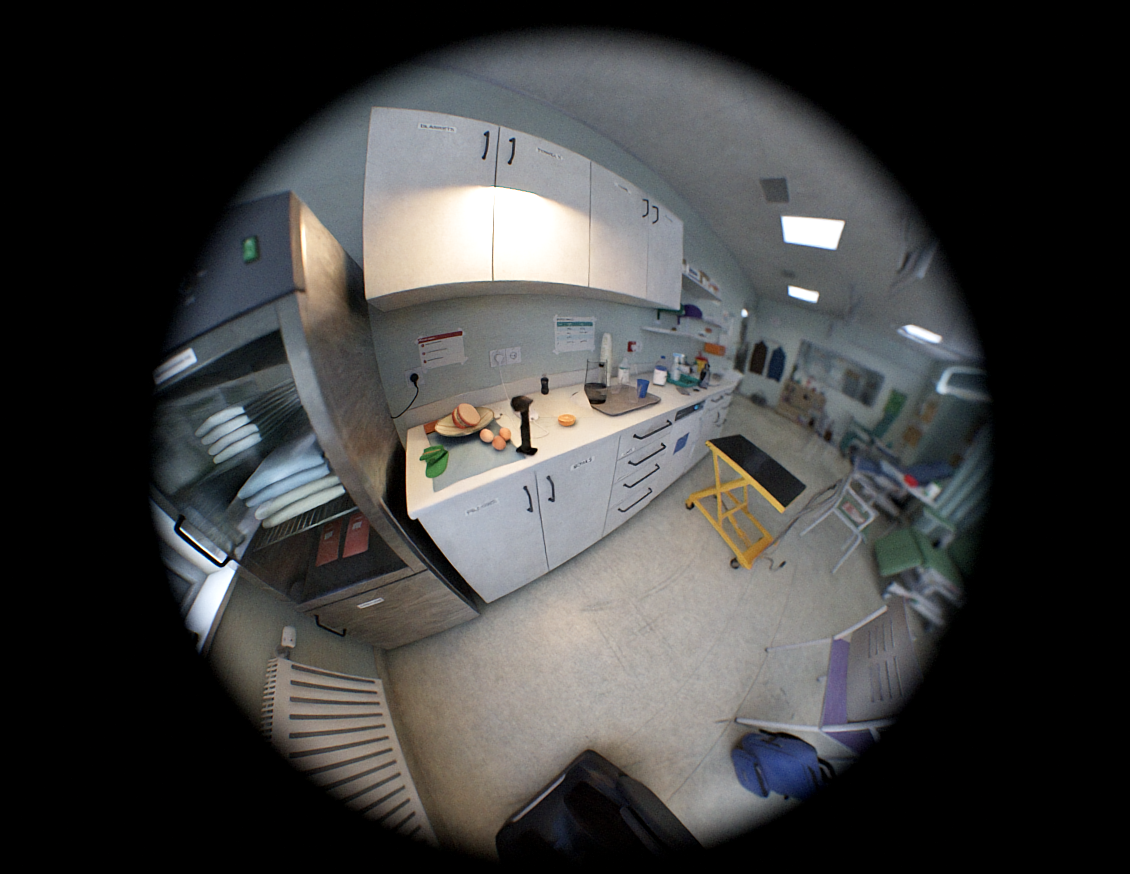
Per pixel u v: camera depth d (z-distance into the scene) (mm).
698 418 1470
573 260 630
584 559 1275
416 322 671
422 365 778
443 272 426
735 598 908
